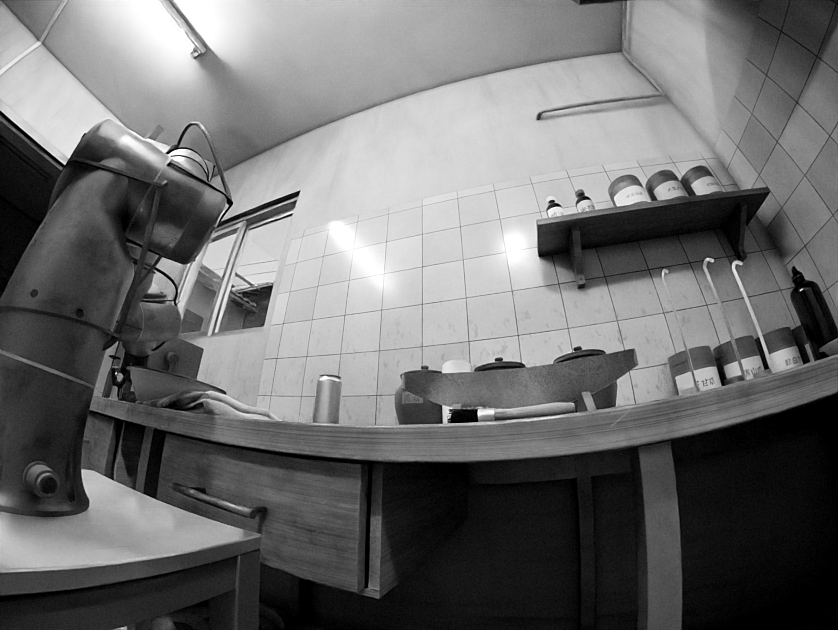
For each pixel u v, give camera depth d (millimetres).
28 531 98
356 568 266
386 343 1057
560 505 672
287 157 1971
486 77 1657
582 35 1378
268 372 1171
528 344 895
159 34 1273
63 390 183
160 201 305
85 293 216
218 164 408
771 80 527
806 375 182
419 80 1729
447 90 1710
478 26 1415
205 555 190
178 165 331
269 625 602
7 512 102
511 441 274
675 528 202
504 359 900
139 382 607
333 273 1290
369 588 268
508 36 1450
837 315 464
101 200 240
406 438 308
